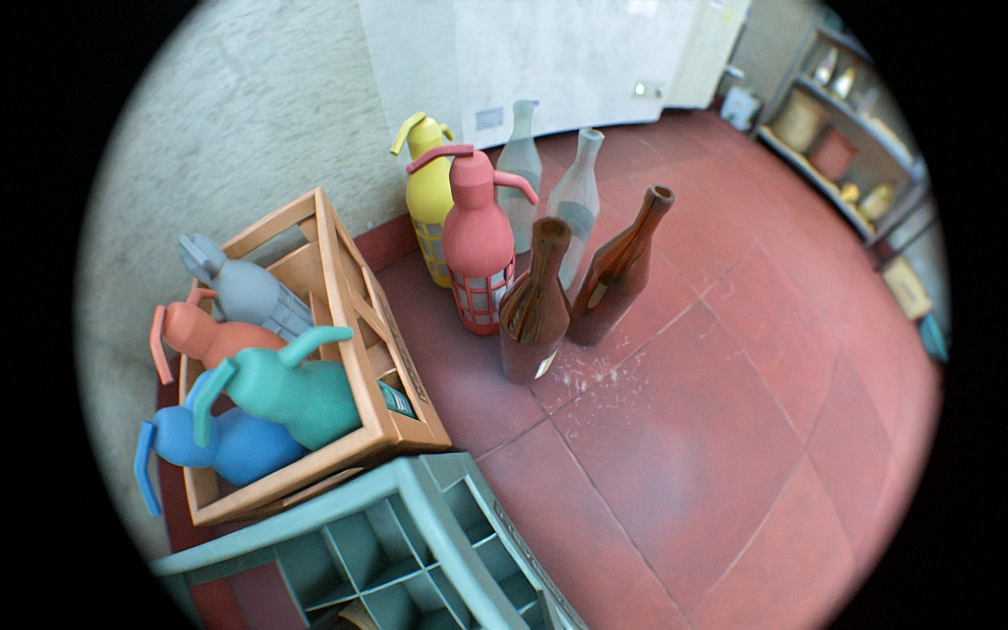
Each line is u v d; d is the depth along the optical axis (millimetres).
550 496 347
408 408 304
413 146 275
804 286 569
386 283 515
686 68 782
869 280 641
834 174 822
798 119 840
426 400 374
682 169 798
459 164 216
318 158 287
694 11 489
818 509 279
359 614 169
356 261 403
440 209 342
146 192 135
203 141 161
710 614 225
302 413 147
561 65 568
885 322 526
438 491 136
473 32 407
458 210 262
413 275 525
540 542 313
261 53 140
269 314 269
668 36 571
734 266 579
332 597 186
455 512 322
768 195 811
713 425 392
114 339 171
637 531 316
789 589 209
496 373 437
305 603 166
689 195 715
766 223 700
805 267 613
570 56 552
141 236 156
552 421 402
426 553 234
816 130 806
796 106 809
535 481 358
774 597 210
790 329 492
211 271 189
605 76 652
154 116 94
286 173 271
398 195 419
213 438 118
